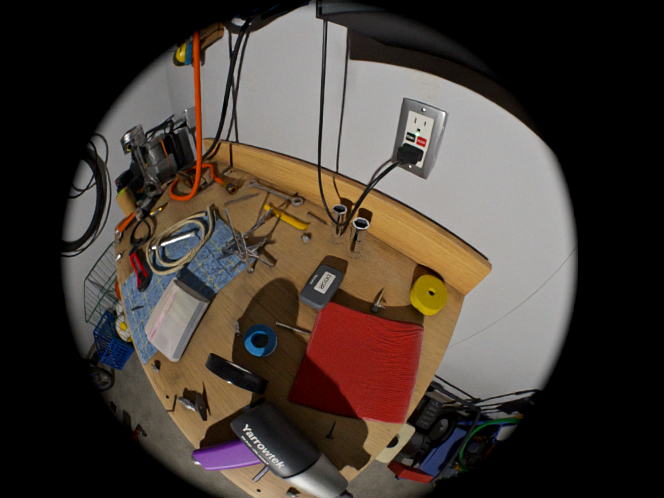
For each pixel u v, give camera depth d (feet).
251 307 0.979
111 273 2.793
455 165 0.715
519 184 0.486
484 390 1.508
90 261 2.063
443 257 0.980
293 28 0.524
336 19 0.213
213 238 1.247
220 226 1.316
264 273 1.104
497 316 0.973
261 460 0.395
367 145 0.986
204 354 0.805
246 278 1.081
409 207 1.082
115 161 1.844
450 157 0.707
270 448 0.417
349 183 1.135
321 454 0.470
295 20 0.457
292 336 0.897
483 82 0.299
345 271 1.118
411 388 0.680
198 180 1.373
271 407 0.567
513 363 0.967
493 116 0.392
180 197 1.540
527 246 0.594
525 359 0.822
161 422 2.062
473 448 1.245
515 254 0.684
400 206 1.020
